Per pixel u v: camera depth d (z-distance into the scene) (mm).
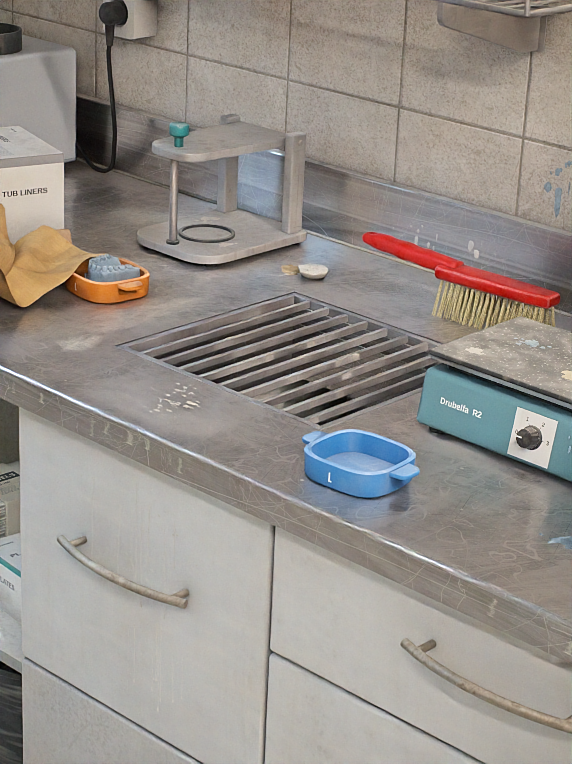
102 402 1891
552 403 1759
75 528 1998
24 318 2119
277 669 1816
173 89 2629
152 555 1913
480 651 1615
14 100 2621
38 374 1956
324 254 2400
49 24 2788
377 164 2390
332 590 1731
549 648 1524
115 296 2177
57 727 2120
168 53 2618
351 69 2381
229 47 2528
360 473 1690
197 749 1941
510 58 2198
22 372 1960
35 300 2151
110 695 2029
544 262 2219
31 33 2823
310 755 1813
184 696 1934
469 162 2282
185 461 1798
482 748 1643
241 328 2144
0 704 2407
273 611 1799
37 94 2649
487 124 2247
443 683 1657
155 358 2104
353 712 1753
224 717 1895
